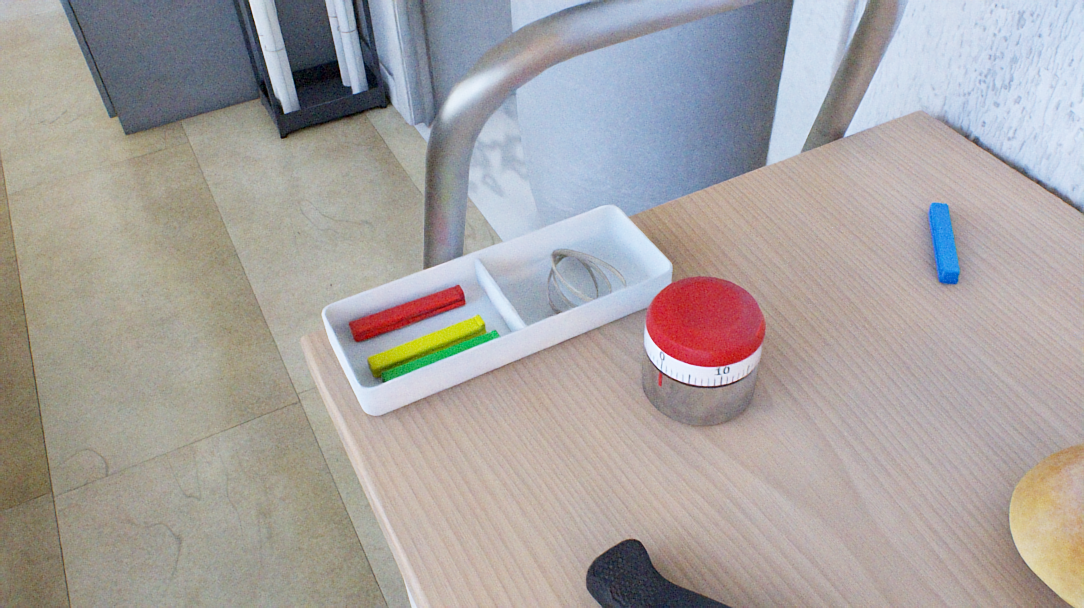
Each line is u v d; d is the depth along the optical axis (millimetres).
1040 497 408
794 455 476
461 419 501
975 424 487
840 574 427
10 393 1591
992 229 599
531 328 516
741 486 464
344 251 1834
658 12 473
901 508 451
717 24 1300
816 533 443
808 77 816
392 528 453
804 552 436
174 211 1947
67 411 1558
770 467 471
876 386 508
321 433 1505
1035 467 428
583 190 1551
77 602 1302
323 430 1510
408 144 2098
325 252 1834
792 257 586
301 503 1409
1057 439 478
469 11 2035
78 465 1475
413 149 2083
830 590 421
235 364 1623
